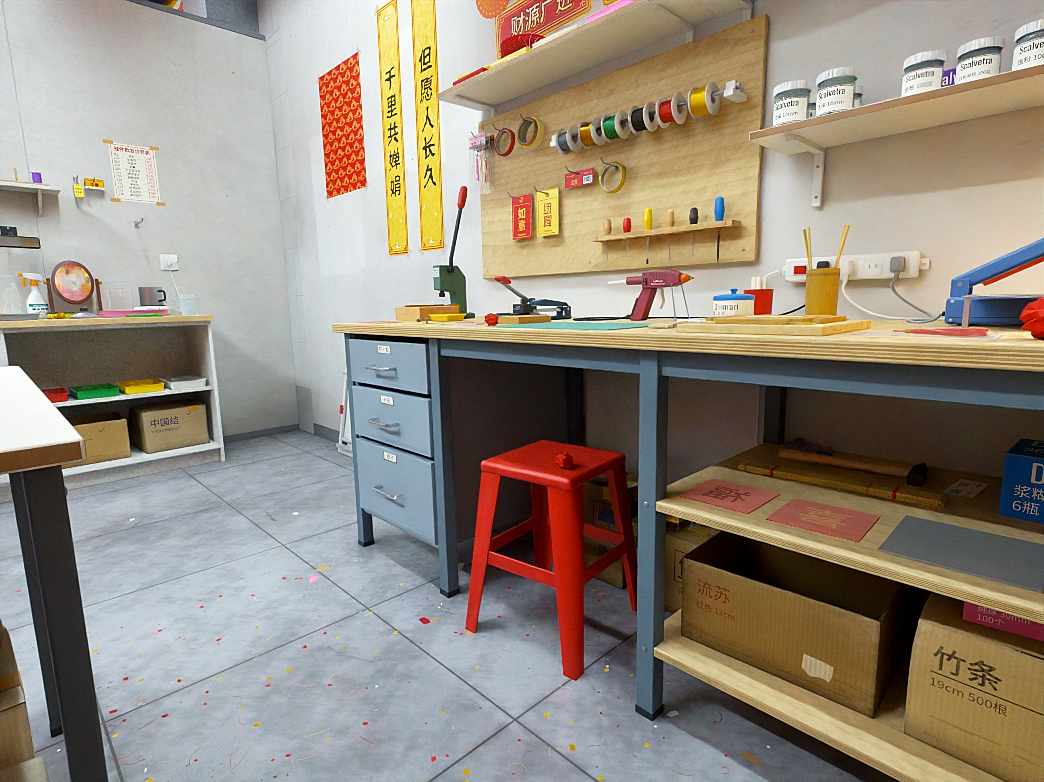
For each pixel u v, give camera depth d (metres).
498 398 1.734
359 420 1.865
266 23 3.449
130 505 2.449
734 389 1.582
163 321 2.823
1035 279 1.111
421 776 1.017
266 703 1.213
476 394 1.672
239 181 3.458
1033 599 0.706
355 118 2.846
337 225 3.123
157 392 2.887
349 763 1.050
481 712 1.171
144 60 3.077
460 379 1.625
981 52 1.063
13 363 2.821
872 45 1.255
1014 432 1.162
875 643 0.898
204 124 3.301
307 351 3.616
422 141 2.471
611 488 1.489
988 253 1.157
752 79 1.423
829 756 1.042
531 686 1.245
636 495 1.648
